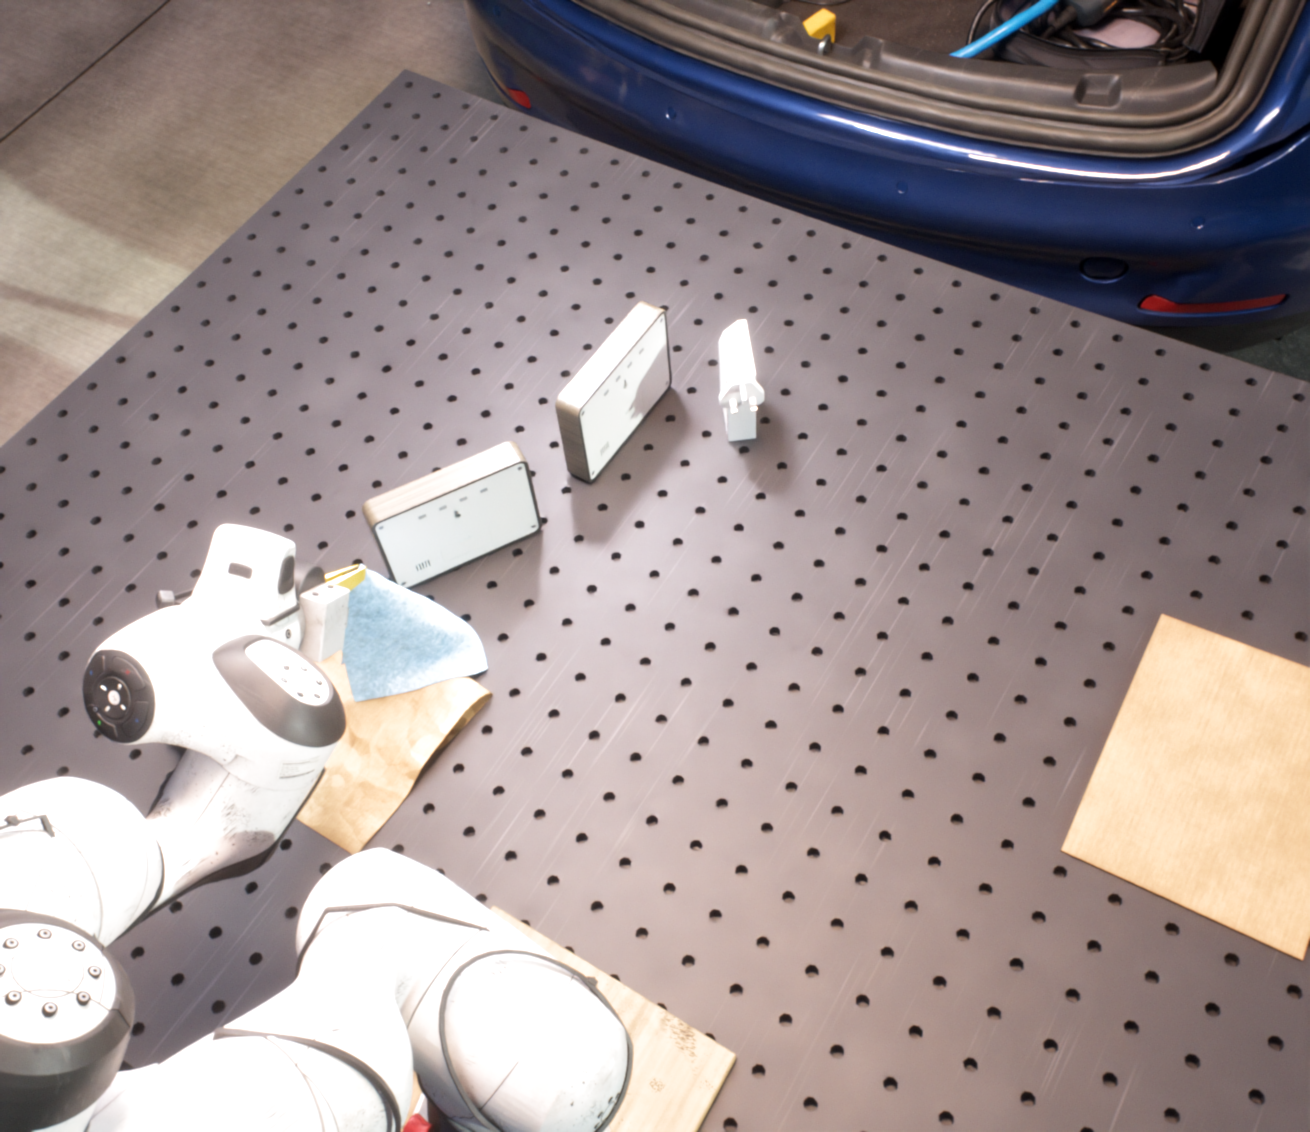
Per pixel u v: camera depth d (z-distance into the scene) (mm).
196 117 3228
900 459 1614
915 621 1491
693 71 2237
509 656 1506
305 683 1051
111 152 3178
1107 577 1504
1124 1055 1235
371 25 3373
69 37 3416
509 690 1482
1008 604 1498
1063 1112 1213
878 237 2208
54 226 3054
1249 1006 1251
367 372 1756
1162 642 1452
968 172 2047
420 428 1698
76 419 1746
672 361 1728
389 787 1426
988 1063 1238
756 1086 1241
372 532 1462
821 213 2218
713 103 2179
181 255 2980
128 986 699
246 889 1386
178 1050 1301
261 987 1326
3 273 2983
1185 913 1299
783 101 2178
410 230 1895
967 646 1469
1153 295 2146
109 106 3267
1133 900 1309
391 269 1856
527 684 1485
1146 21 2324
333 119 3193
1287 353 2597
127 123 3230
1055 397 1647
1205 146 1983
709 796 1396
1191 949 1281
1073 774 1381
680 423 1671
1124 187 1994
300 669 1060
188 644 1032
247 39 3374
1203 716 1402
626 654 1496
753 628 1502
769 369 1708
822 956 1299
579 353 1747
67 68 3352
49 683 1533
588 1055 885
